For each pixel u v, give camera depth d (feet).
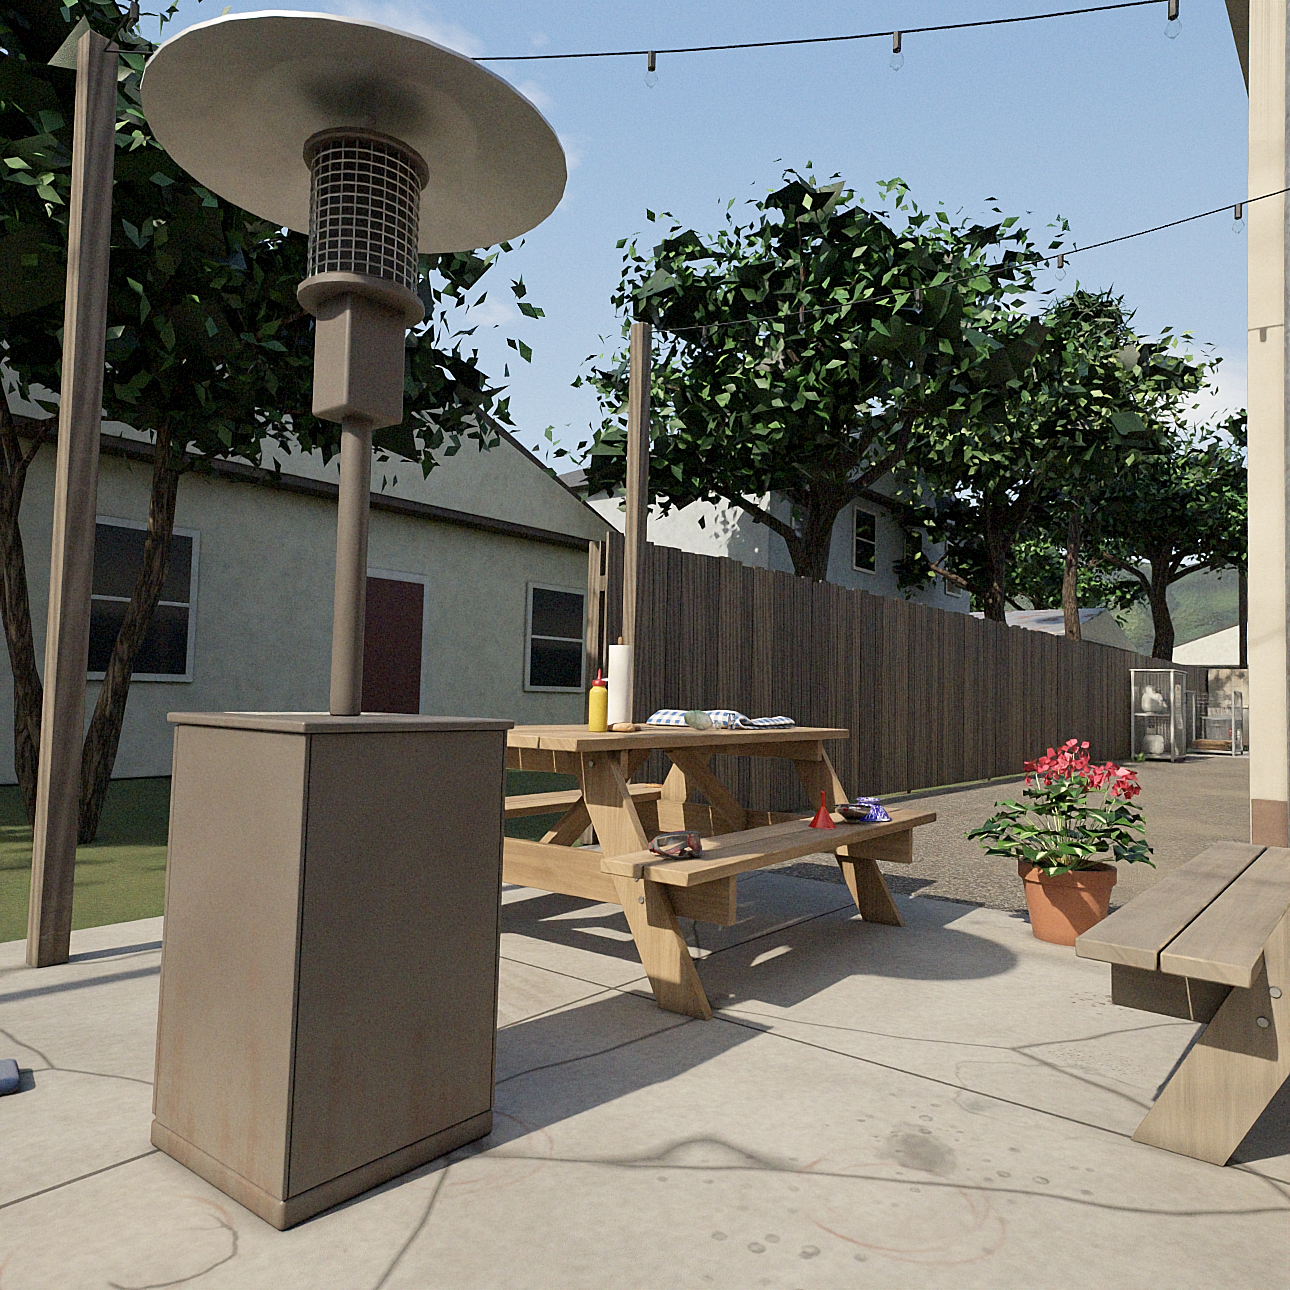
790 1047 7.845
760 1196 5.509
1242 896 7.573
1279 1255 5.111
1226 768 47.157
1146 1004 6.469
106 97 10.127
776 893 13.962
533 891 13.648
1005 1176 5.833
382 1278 4.669
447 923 5.906
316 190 6.150
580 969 9.876
